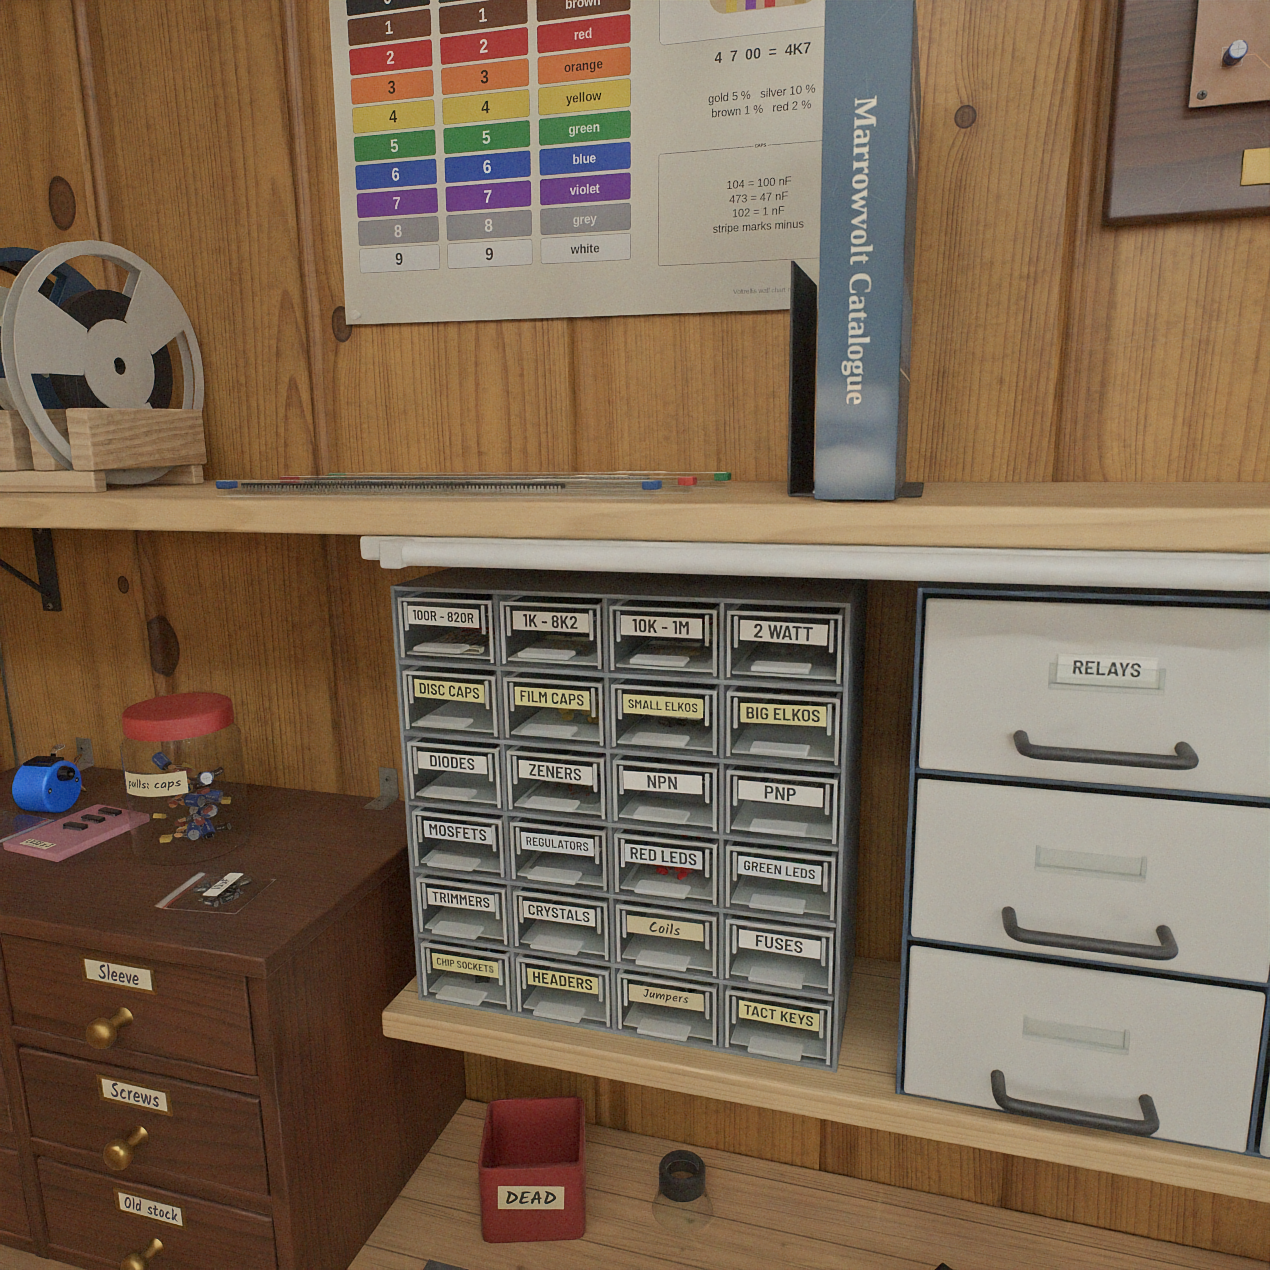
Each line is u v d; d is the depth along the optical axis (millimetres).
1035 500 514
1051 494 551
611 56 685
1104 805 533
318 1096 678
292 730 886
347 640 854
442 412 780
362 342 788
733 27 659
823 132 486
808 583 635
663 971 652
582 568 541
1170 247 612
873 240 489
